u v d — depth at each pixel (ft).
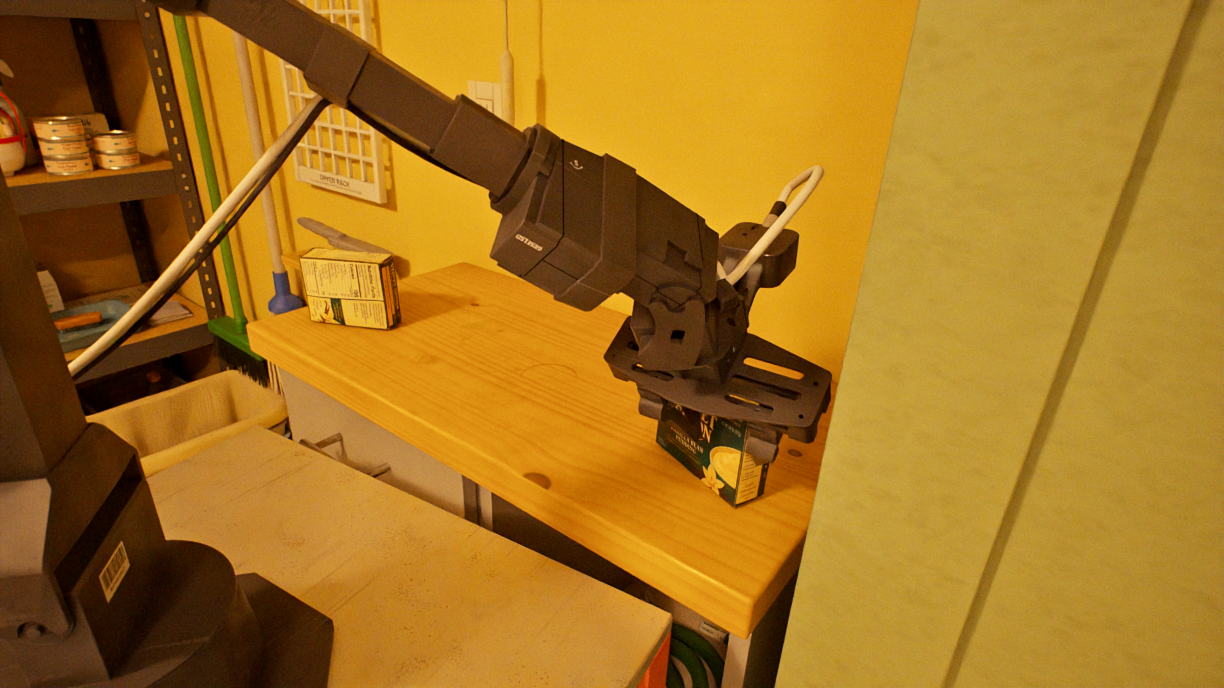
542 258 0.972
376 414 2.227
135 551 1.181
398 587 1.622
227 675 1.197
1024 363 0.743
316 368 2.401
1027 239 0.704
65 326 5.322
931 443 0.837
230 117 4.653
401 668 1.416
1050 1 0.632
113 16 4.610
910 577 0.914
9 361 0.913
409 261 3.850
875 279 0.816
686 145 2.498
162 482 1.959
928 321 0.793
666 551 1.571
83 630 1.020
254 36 0.821
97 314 5.463
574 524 1.739
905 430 0.853
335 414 2.609
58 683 1.049
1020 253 0.712
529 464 1.870
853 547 0.955
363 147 3.639
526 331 2.712
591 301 1.045
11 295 0.926
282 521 1.823
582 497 1.744
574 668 1.431
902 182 0.763
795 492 1.796
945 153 0.727
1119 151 0.635
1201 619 0.736
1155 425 0.707
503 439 1.981
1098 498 0.762
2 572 0.933
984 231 0.727
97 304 5.684
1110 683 0.818
